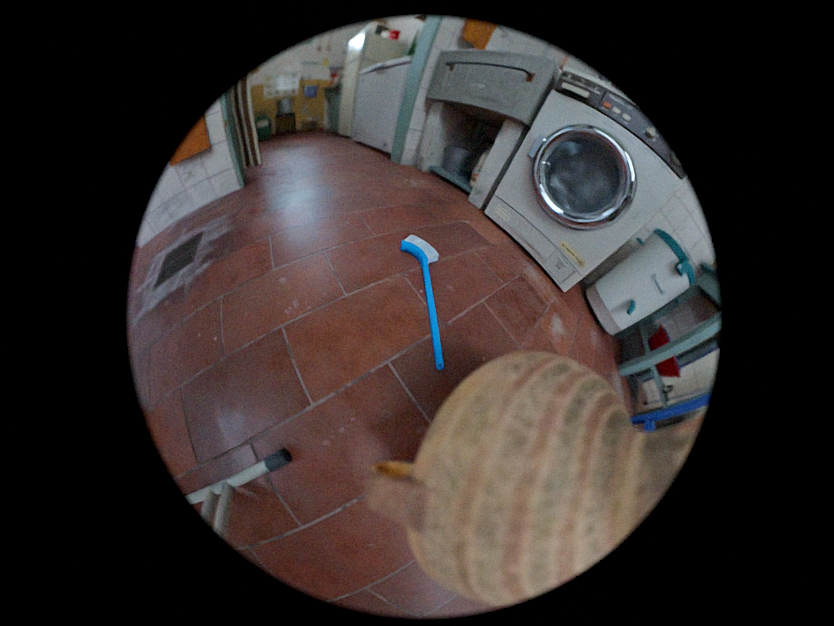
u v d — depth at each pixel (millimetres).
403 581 86
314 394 236
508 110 374
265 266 315
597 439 58
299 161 725
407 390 289
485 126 810
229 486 84
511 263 619
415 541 62
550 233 574
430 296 387
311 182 575
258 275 299
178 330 155
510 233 729
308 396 232
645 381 615
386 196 627
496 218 747
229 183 381
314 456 187
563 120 266
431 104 633
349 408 244
